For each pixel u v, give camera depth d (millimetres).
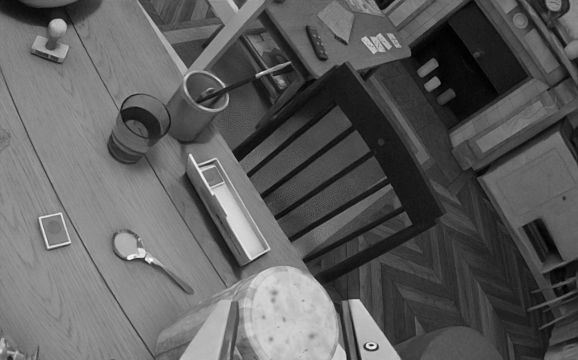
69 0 654
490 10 2654
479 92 3211
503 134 2799
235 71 2078
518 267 2975
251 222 757
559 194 2716
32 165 576
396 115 2797
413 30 3013
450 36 3195
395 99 2899
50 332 497
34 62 642
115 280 584
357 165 1006
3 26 626
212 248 702
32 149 585
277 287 451
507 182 2921
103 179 639
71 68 682
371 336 107
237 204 765
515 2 2465
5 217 522
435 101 3279
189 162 681
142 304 593
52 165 596
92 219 602
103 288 568
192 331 483
